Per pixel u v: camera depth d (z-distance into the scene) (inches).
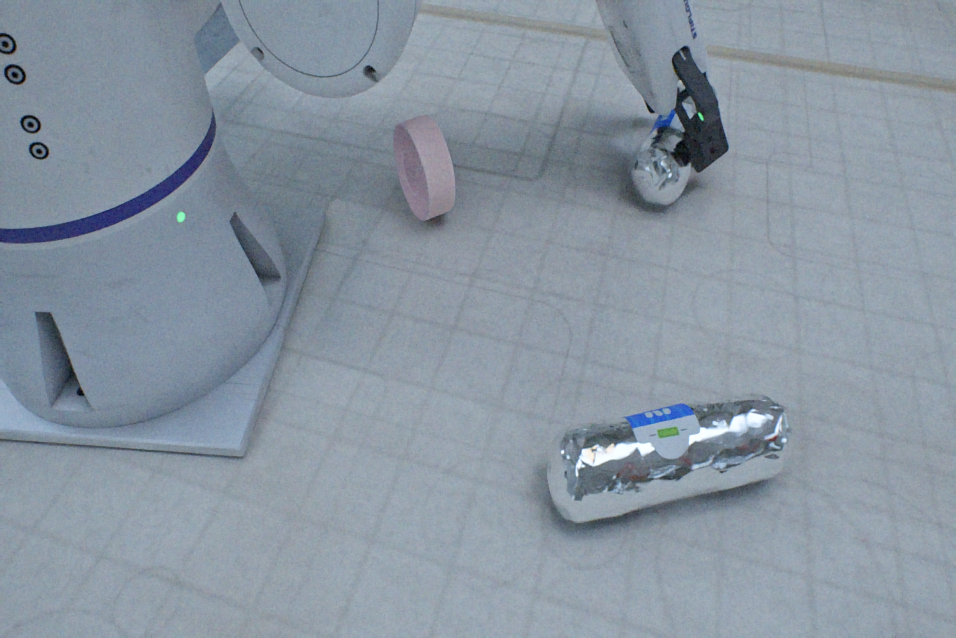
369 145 24.53
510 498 15.44
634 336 18.57
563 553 14.59
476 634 13.52
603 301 19.43
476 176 23.29
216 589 14.13
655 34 18.74
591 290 19.72
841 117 25.58
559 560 14.49
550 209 22.12
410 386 17.50
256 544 14.76
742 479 14.72
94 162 13.19
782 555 14.54
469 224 21.65
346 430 16.64
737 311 19.15
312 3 12.29
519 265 20.41
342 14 12.35
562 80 27.43
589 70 27.94
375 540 14.80
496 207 22.20
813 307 19.24
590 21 30.81
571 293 19.64
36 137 12.43
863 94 26.64
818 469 15.88
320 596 14.02
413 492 15.55
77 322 14.86
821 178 23.14
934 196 22.48
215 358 16.60
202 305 16.06
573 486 13.95
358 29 12.49
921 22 30.61
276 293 18.31
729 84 27.18
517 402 17.16
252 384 17.06
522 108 26.09
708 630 13.55
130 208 14.12
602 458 14.03
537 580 14.22
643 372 17.76
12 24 11.28
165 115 14.03
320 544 14.75
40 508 15.34
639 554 14.57
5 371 15.90
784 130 25.03
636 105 26.19
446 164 20.05
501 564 14.44
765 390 17.37
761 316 19.03
